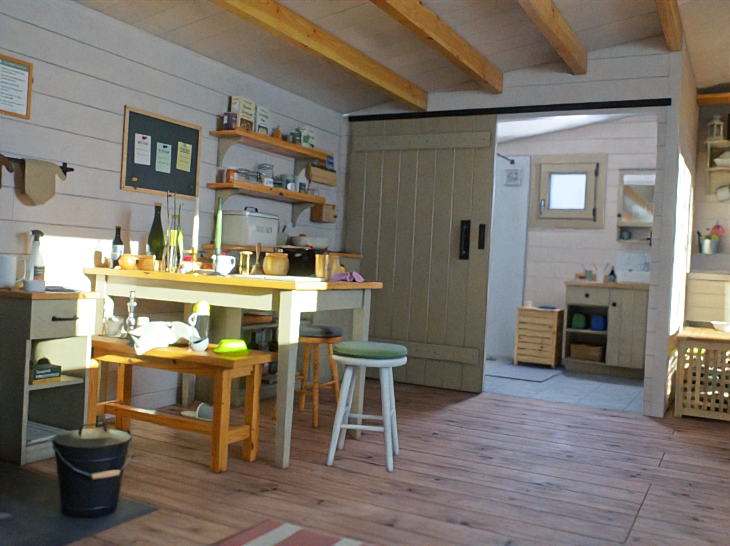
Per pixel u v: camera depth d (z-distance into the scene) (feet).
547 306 20.892
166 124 12.252
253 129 13.918
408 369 16.343
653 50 14.138
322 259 9.948
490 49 14.091
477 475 9.392
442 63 14.641
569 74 14.920
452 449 10.682
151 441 10.207
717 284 17.662
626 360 19.035
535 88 15.259
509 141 22.143
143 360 9.585
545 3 11.623
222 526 7.138
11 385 8.810
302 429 11.451
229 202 13.904
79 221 10.774
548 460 10.332
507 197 22.105
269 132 14.506
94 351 10.038
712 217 19.373
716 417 13.671
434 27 12.118
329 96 16.105
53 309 8.944
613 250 20.592
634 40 14.302
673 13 12.044
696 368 13.872
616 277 20.492
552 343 20.173
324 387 12.453
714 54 15.591
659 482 9.473
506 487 8.931
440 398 14.819
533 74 15.283
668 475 9.832
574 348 19.867
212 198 13.454
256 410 9.517
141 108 11.763
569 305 20.154
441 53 12.917
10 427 8.803
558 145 21.415
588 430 12.471
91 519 7.059
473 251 15.667
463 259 15.761
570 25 13.222
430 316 16.119
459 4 11.868
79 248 10.798
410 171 16.433
